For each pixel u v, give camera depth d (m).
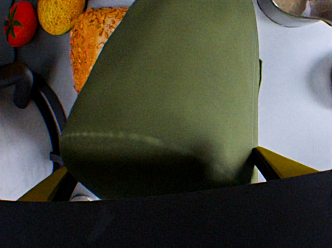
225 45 0.123
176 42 0.100
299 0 0.278
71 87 0.242
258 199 0.055
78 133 0.068
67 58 0.232
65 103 0.244
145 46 0.094
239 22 0.144
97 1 0.225
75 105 0.075
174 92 0.086
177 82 0.089
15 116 0.167
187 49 0.102
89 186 0.079
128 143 0.070
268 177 0.107
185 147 0.079
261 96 0.301
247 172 0.110
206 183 0.086
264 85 0.299
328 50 0.304
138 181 0.076
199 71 0.099
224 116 0.099
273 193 0.058
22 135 0.172
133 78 0.083
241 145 0.108
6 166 0.139
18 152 0.161
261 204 0.053
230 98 0.108
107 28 0.202
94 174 0.072
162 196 0.051
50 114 0.229
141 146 0.072
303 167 0.106
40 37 0.212
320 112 0.323
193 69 0.098
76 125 0.069
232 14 0.138
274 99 0.306
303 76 0.306
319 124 0.327
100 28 0.200
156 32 0.100
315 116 0.323
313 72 0.307
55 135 0.231
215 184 0.089
